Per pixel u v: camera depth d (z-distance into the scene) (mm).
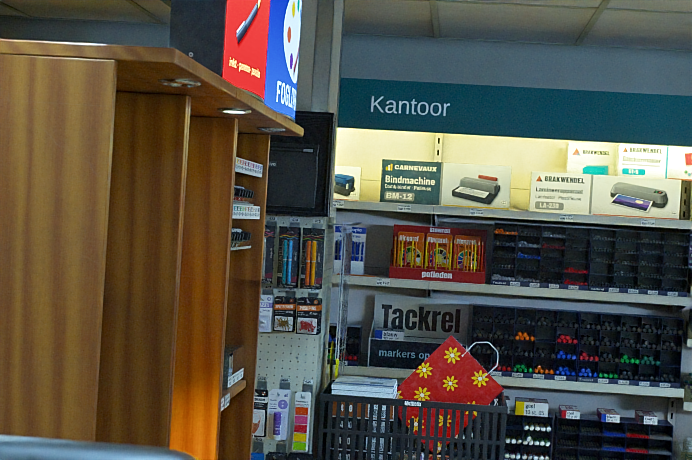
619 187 5593
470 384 4773
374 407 4462
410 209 5604
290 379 4516
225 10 2329
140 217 2300
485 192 5628
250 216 3156
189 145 2805
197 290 2803
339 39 4837
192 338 2804
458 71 5965
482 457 4384
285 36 2939
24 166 1819
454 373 4780
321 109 4462
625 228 5838
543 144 5866
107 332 2304
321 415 4425
